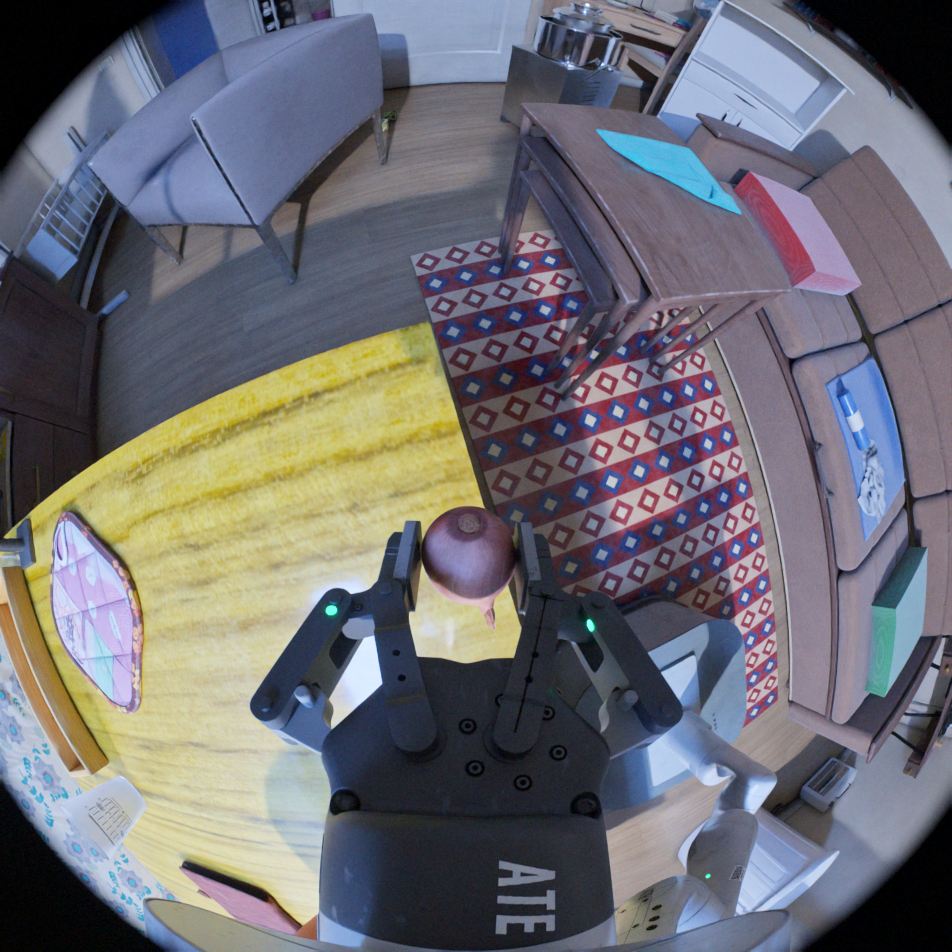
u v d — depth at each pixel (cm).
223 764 21.2
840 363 68.8
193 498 23.9
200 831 18.8
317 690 9.9
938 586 52.2
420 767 7.7
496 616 25.1
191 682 22.1
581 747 8.2
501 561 15.2
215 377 93.2
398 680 9.5
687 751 51.5
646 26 55.0
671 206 47.7
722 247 47.8
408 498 25.5
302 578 24.2
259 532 24.2
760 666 98.2
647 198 47.3
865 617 62.2
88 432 78.5
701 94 69.8
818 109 38.0
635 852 86.8
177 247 96.0
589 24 47.7
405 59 93.6
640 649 10.9
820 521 77.8
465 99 115.0
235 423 24.8
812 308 69.8
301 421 25.3
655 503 100.0
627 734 9.0
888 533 67.2
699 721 58.5
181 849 17.1
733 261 47.6
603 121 49.8
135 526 23.0
